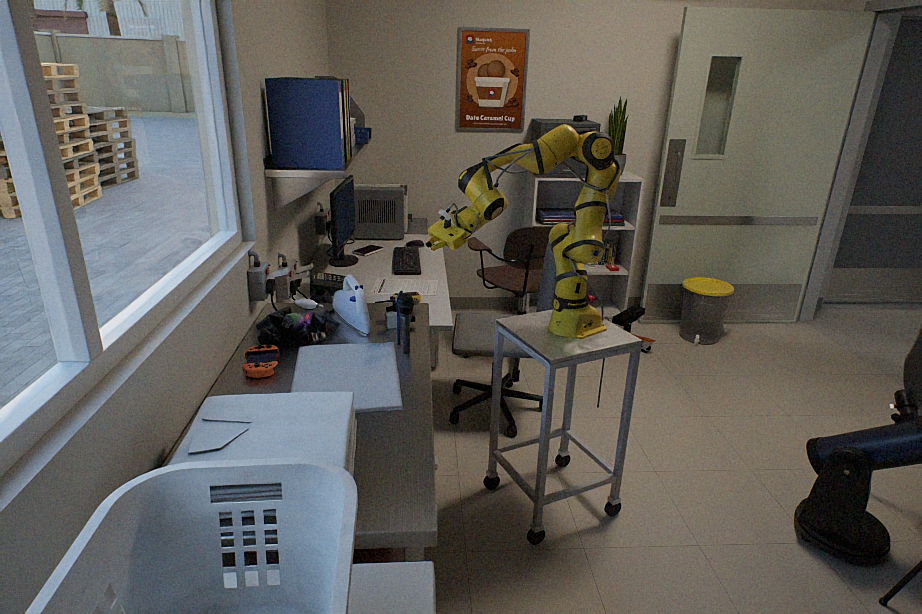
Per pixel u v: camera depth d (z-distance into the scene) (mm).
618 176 2029
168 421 1377
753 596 2093
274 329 1939
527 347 2119
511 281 3588
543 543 2292
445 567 2169
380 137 3986
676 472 2724
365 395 1592
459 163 4084
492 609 2008
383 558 1915
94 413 1066
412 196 4144
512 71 3888
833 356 3910
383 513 1189
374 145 4002
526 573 2154
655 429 3047
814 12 3642
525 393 3153
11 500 854
